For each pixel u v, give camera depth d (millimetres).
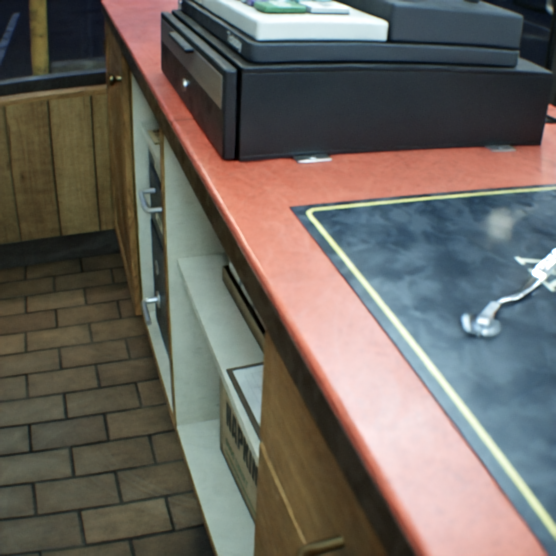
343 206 597
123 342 1870
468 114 738
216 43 724
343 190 632
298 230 556
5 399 1626
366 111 694
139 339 1886
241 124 658
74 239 2216
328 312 454
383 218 580
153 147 1362
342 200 612
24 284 2102
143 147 1545
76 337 1876
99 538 1282
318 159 689
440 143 748
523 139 785
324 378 396
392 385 391
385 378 396
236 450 1236
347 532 415
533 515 300
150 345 1701
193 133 754
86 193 2146
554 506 305
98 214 2202
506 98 742
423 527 299
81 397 1659
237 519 1219
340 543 423
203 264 1190
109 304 2030
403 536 302
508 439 349
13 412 1587
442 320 449
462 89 717
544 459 335
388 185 649
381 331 438
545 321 452
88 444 1518
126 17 1489
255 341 1003
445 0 720
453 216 593
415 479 326
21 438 1512
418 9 658
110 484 1416
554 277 507
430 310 459
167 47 919
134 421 1599
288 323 446
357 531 397
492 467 331
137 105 1484
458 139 753
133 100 1474
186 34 784
